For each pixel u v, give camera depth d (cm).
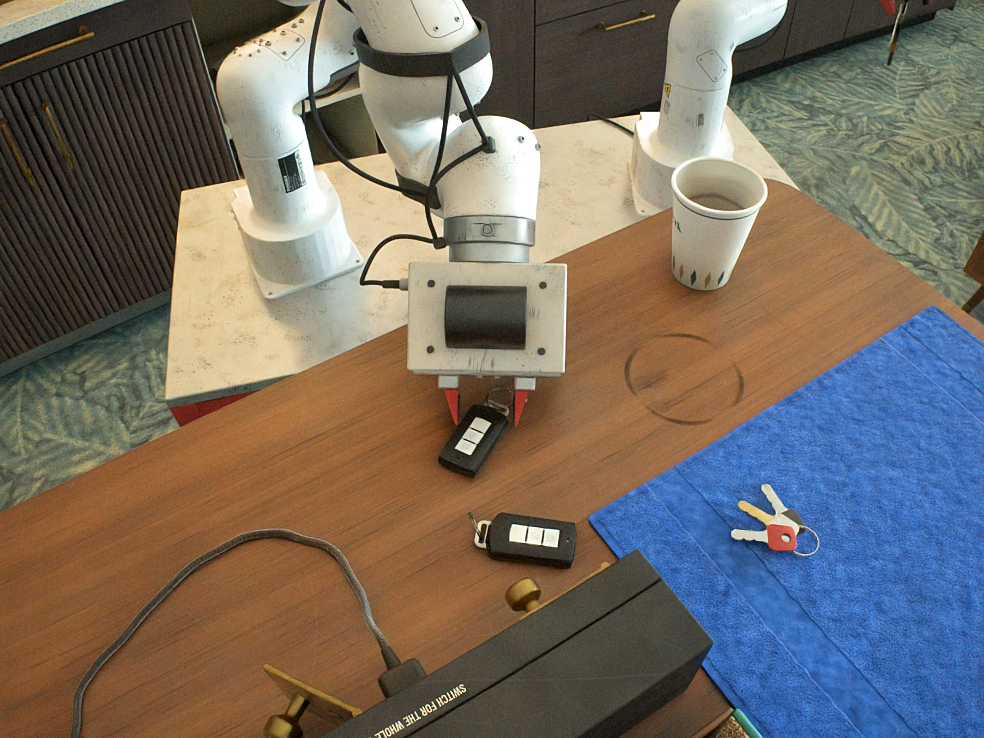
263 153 79.0
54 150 154.9
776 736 47.4
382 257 94.5
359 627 53.9
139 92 157.5
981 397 65.2
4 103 142.1
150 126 164.2
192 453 64.3
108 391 186.7
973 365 67.7
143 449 64.7
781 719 48.1
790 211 83.7
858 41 300.2
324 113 237.2
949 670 49.4
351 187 104.4
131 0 143.6
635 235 81.4
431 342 61.0
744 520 58.2
